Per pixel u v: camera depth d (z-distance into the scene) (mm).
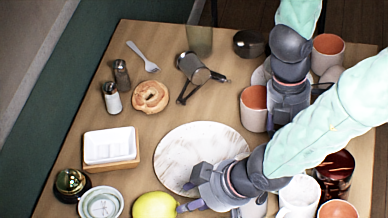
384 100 749
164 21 2307
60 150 1453
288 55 1101
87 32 1591
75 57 1535
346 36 2731
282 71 1149
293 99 1160
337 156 1235
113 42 1686
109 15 1732
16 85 1252
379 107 759
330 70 1451
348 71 789
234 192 1036
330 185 1220
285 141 900
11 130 1254
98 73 1610
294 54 1098
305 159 887
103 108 1528
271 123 1235
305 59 1115
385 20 2787
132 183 1374
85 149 1383
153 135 1461
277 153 913
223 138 1425
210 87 1550
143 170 1396
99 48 1690
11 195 1285
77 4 1491
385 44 2683
